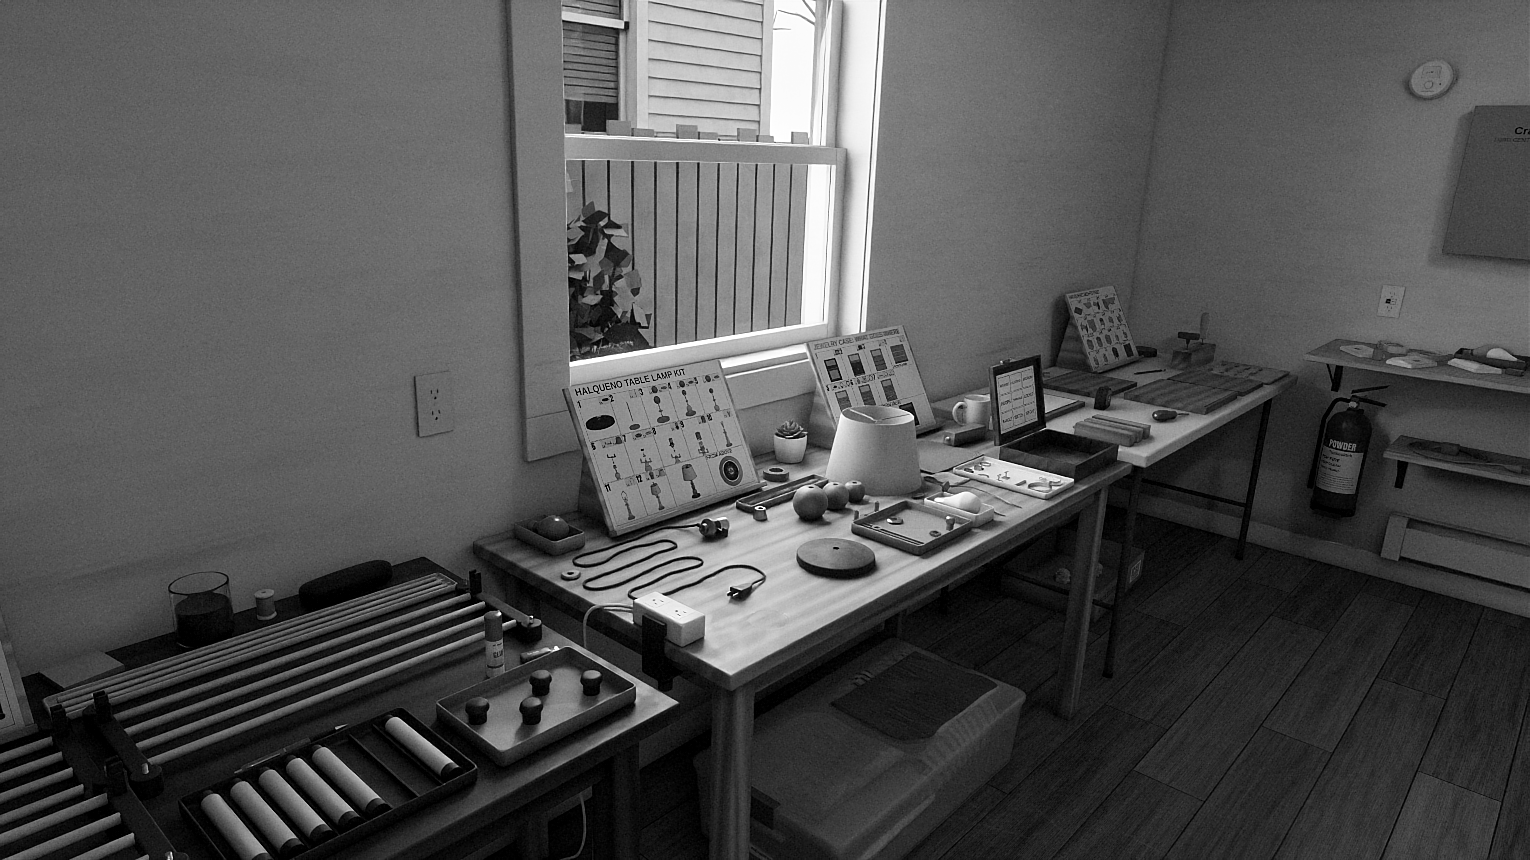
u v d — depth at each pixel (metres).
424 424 1.748
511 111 1.743
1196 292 3.939
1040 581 2.991
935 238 2.889
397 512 1.752
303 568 1.642
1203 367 3.717
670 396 2.088
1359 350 3.313
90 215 1.312
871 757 2.135
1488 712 2.777
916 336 2.927
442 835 1.082
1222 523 4.030
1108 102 3.565
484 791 1.146
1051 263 3.498
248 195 1.454
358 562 1.715
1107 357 3.612
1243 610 3.361
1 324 1.265
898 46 2.529
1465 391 3.393
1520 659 3.089
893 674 2.473
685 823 2.200
